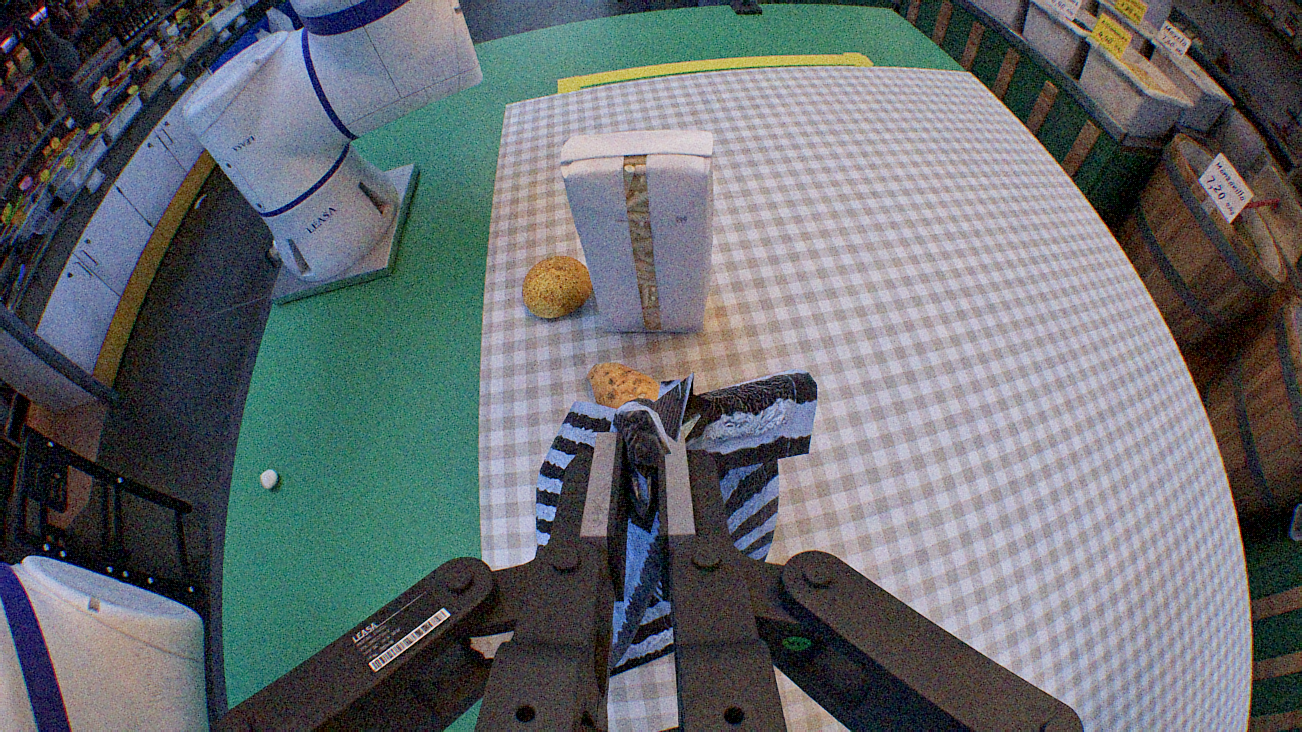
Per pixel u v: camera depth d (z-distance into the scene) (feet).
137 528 3.166
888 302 1.484
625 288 1.246
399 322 1.599
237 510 1.217
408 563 1.143
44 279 2.832
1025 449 1.157
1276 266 1.045
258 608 1.031
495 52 2.761
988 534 1.046
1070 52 2.046
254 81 1.022
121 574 1.886
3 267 2.196
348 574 1.119
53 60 1.863
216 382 4.252
